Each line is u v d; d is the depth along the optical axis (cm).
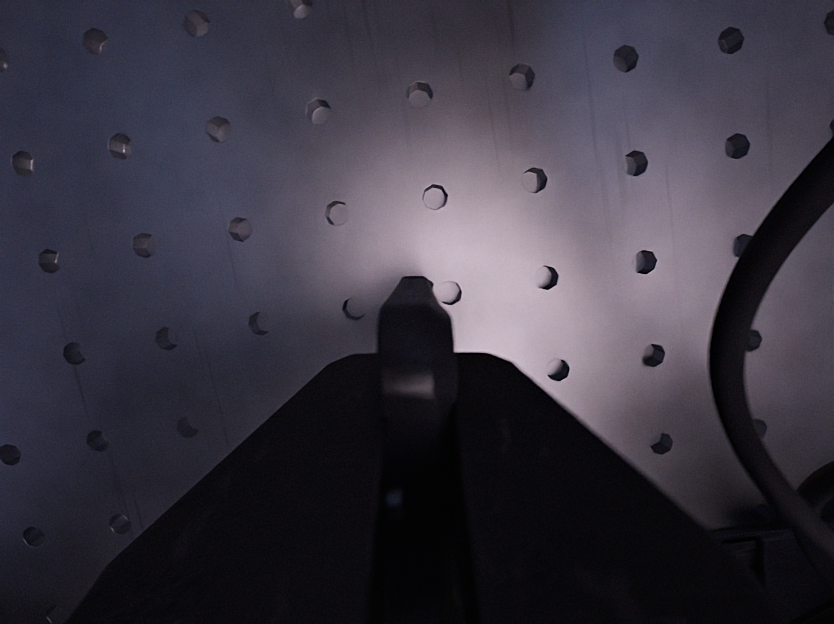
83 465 25.4
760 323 24.0
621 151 22.9
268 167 23.1
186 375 24.6
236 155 23.0
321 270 23.8
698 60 22.3
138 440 25.2
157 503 25.7
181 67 22.5
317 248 23.6
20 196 23.4
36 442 25.2
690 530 6.1
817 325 24.0
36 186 23.3
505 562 5.7
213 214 23.5
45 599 26.5
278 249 23.7
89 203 23.4
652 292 23.8
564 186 23.1
